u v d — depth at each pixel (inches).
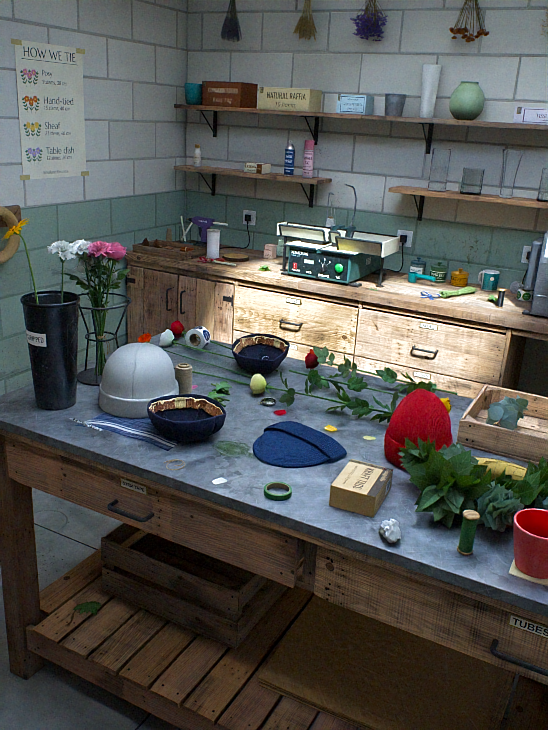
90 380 82.19
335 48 145.74
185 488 61.78
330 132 151.33
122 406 73.00
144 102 152.90
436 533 56.14
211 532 62.90
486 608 51.80
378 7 135.65
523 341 139.43
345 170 152.03
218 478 62.44
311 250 137.29
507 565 52.58
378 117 136.73
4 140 122.80
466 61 134.56
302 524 56.72
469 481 55.61
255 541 60.73
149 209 162.14
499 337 121.79
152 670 76.33
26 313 70.66
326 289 135.03
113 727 79.41
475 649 53.24
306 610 85.62
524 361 144.01
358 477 60.07
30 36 123.06
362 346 134.76
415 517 58.23
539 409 78.26
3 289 129.37
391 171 147.30
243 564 62.14
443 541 55.12
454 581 51.50
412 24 137.32
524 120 125.03
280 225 141.82
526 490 55.93
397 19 138.42
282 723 70.64
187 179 171.76
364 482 59.30
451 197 134.32
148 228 163.34
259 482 62.31
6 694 82.98
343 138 150.28
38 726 78.99
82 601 86.22
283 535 59.07
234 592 77.38
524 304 130.11
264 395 81.49
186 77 164.44
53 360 71.98
